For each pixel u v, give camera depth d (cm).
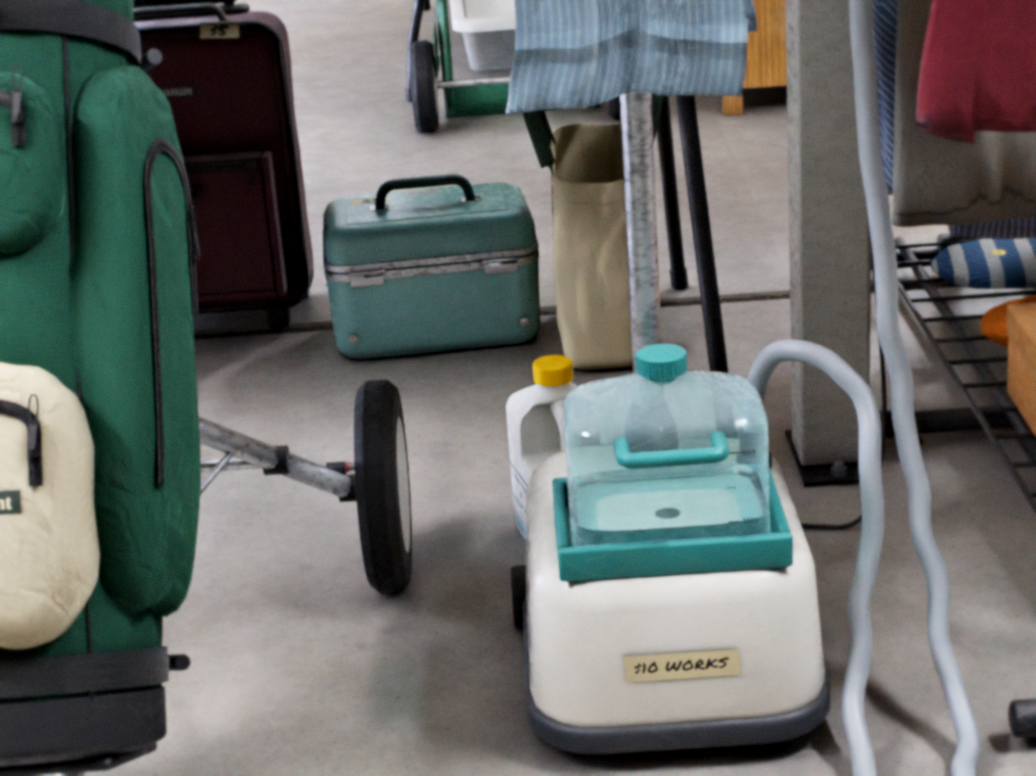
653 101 282.7
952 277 287.7
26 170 165.2
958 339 269.4
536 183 383.9
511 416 232.0
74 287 168.3
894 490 242.8
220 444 206.0
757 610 182.6
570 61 182.0
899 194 254.6
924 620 211.8
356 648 214.4
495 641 213.8
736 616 182.7
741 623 182.9
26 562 159.0
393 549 214.2
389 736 197.1
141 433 166.8
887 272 189.7
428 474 256.8
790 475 248.9
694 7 182.0
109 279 167.7
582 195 275.2
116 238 168.2
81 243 168.6
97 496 166.3
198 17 305.5
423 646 213.9
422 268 291.3
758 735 186.2
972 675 200.5
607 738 186.1
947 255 295.0
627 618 182.6
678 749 191.3
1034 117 225.4
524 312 296.2
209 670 212.1
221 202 300.3
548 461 208.8
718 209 359.4
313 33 540.6
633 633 183.1
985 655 204.1
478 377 288.2
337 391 286.8
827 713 190.4
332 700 204.4
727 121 419.3
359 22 551.1
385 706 202.6
